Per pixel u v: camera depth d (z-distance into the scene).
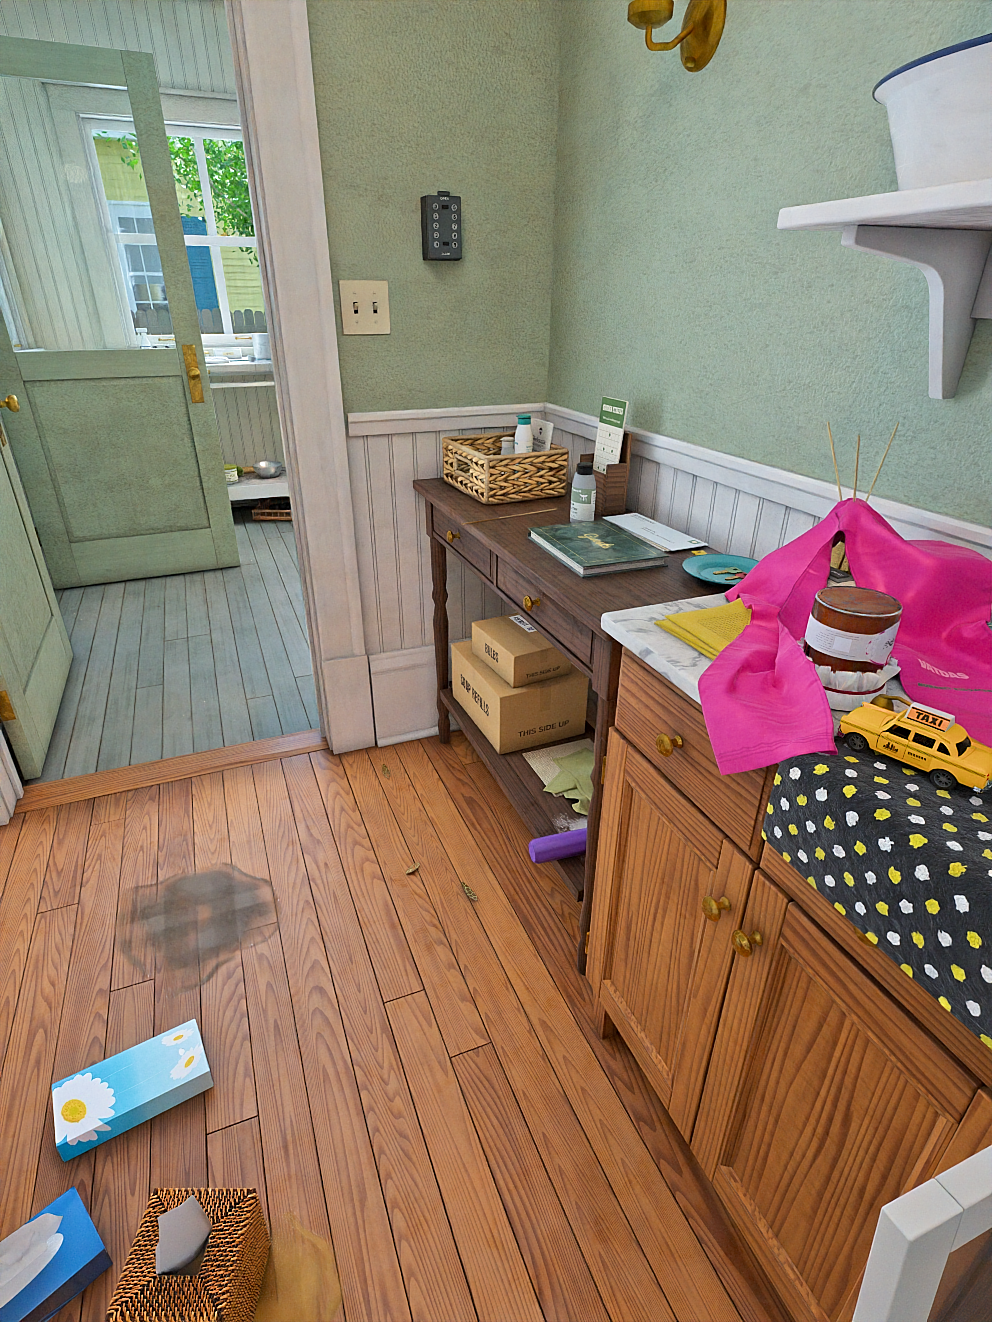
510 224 1.691
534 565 1.254
